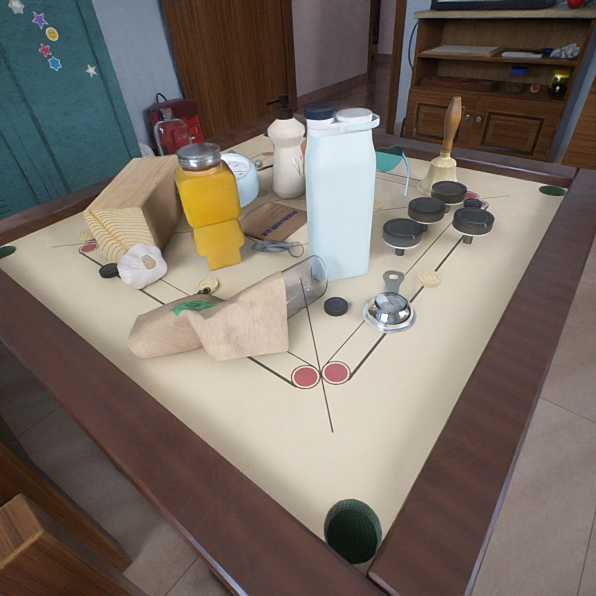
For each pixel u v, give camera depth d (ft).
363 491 1.015
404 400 1.222
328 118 1.306
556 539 2.467
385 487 1.019
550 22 6.003
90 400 1.214
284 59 9.672
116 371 1.300
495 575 2.341
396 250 1.831
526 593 2.265
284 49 9.518
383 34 15.465
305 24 10.090
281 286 1.375
